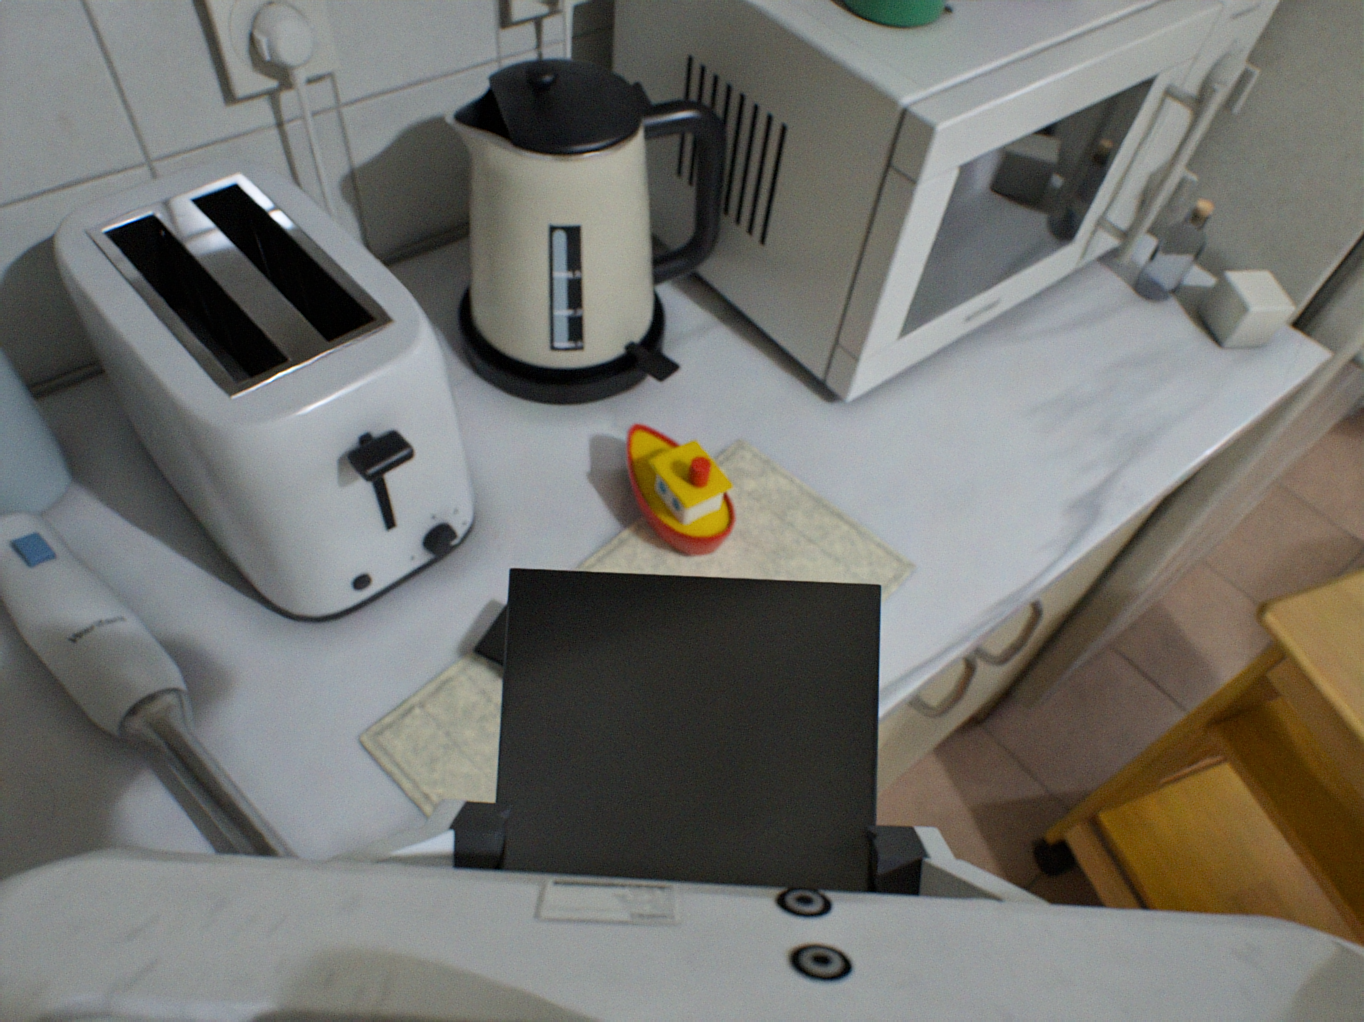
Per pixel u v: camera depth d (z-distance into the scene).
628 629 0.235
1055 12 0.709
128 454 0.726
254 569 0.616
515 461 0.757
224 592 0.664
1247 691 1.057
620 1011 0.112
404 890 0.137
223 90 0.694
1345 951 0.131
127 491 0.706
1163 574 1.379
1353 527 2.021
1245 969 0.128
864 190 0.678
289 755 0.600
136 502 0.701
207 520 0.635
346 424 0.541
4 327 0.709
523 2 0.778
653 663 0.226
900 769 1.372
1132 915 0.141
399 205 0.859
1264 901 1.332
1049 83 0.657
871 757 0.205
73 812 0.568
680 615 0.240
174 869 0.140
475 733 0.618
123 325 0.544
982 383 0.860
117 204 0.605
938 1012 0.115
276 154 0.753
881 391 0.842
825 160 0.694
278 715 0.615
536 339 0.756
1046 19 0.701
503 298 0.740
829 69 0.651
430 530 0.652
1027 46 0.674
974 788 1.594
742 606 0.244
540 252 0.698
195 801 0.578
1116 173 0.844
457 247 0.903
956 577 0.730
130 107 0.663
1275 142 0.907
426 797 0.590
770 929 0.132
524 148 0.644
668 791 0.196
